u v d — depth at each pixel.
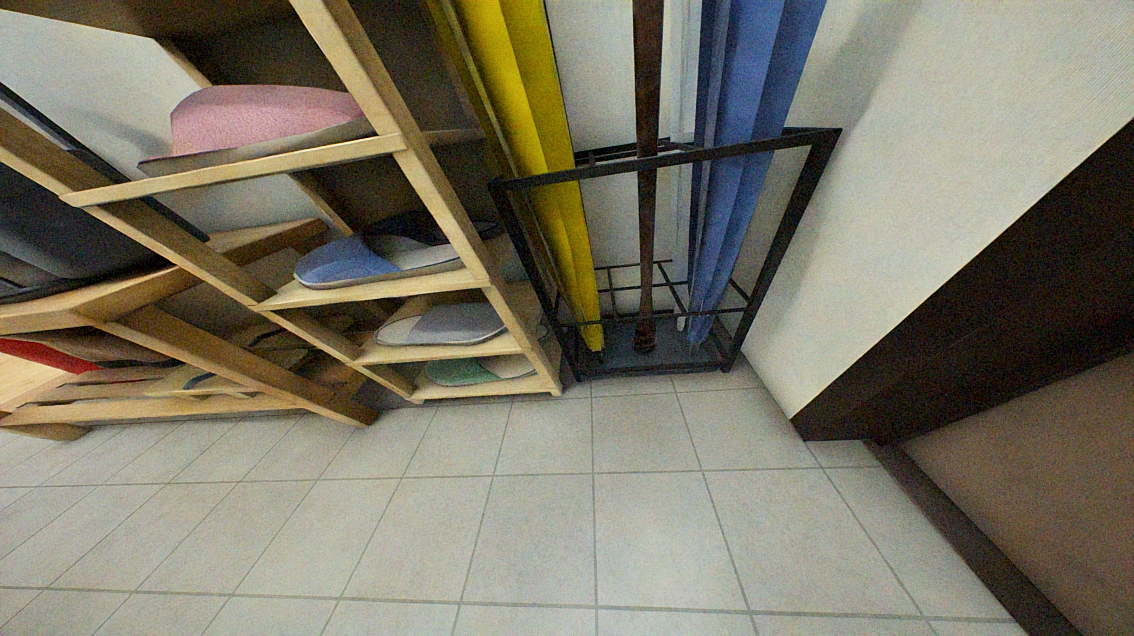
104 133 0.400
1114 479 0.215
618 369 0.539
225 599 0.359
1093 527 0.229
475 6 0.179
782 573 0.306
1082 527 0.235
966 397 0.283
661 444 0.444
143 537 0.440
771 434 0.432
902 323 0.246
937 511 0.327
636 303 0.681
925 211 0.215
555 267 0.361
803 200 0.268
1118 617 0.223
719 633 0.278
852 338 0.301
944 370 0.242
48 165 0.222
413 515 0.410
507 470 0.445
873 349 0.278
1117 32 0.129
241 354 0.384
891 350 0.260
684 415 0.479
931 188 0.209
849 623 0.272
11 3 0.217
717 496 0.374
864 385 0.295
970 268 0.194
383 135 0.197
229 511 0.455
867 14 0.235
